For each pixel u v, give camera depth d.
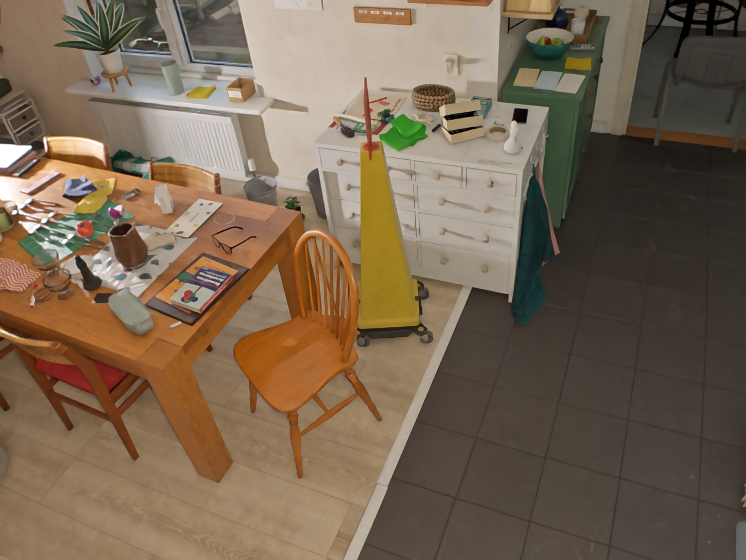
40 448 2.862
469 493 2.509
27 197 3.092
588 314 3.179
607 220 3.733
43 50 4.378
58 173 3.225
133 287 2.485
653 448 2.578
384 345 3.151
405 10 3.155
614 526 2.349
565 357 2.985
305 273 2.938
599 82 4.267
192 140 4.190
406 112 3.251
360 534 2.417
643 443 2.600
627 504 2.408
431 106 3.206
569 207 3.863
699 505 2.375
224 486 2.634
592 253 3.524
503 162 2.809
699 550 2.247
